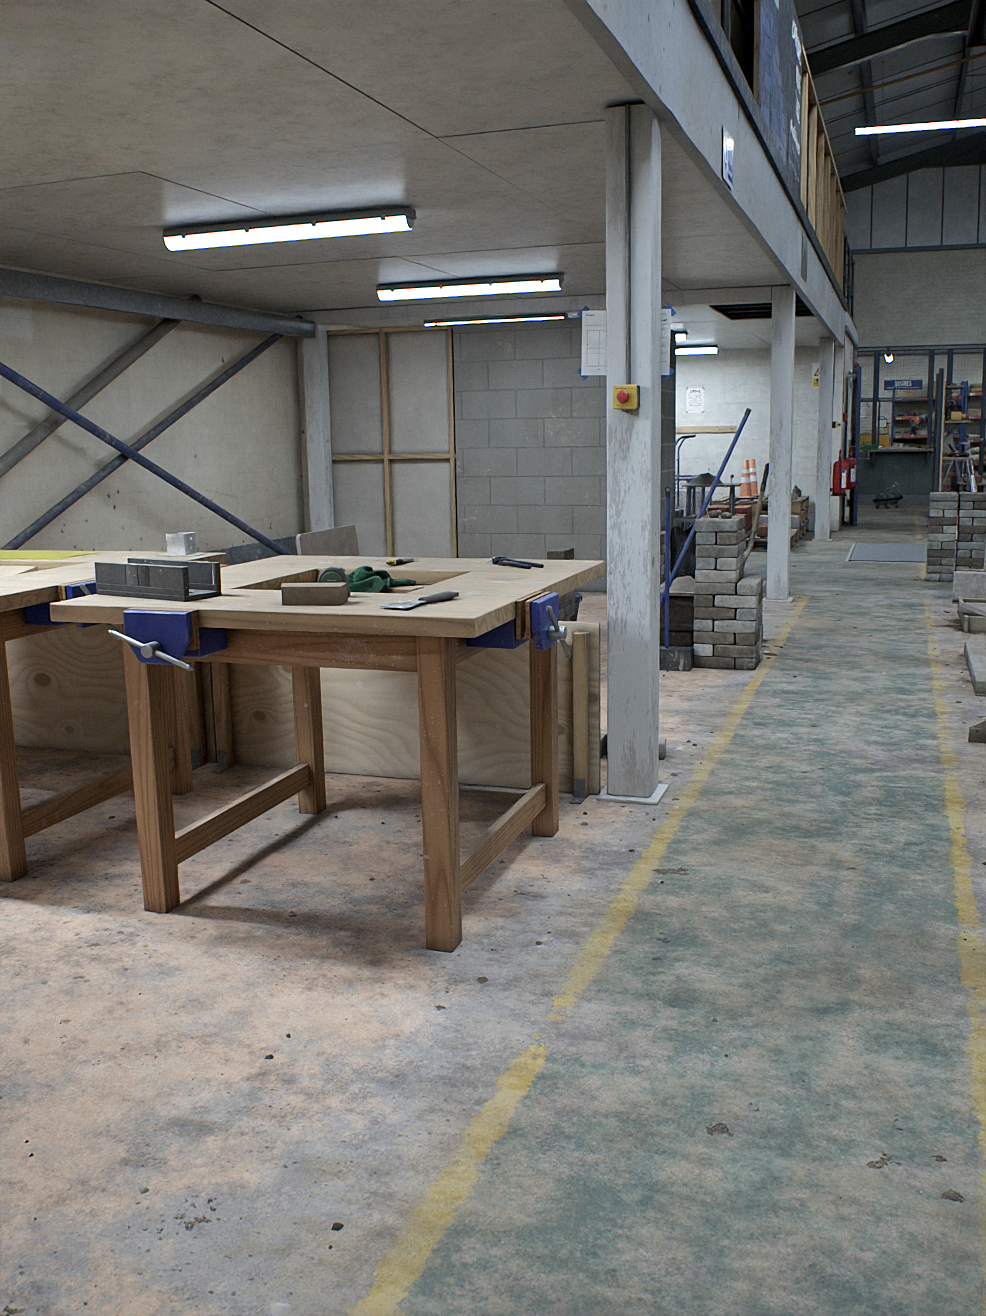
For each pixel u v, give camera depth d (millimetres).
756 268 7377
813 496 14610
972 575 8298
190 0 2670
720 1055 2356
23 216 5175
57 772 4480
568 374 9064
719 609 6158
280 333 8932
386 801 4060
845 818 3787
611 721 3992
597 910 3096
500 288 7583
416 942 2920
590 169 4536
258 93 3432
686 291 8438
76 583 3346
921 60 15621
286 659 2881
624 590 3896
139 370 7769
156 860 3092
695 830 3705
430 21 2869
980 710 5194
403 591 3236
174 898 3149
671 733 4906
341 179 4634
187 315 7724
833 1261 1749
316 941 2934
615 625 3928
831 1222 1838
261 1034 2474
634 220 3672
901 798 3978
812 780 4207
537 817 3668
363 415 9762
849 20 13458
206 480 8589
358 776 4366
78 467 7234
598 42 2958
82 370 7224
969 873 3290
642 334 3728
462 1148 2061
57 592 3309
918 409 21070
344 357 9724
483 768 4205
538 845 3598
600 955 2827
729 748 4656
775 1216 1858
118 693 4656
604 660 6508
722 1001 2583
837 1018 2493
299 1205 1909
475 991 2654
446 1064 2344
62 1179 1980
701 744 4724
